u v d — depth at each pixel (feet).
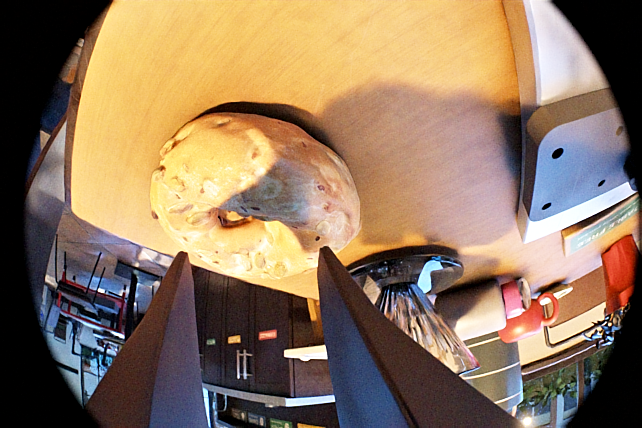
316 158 0.292
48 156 1.173
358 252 0.637
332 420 4.227
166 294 0.191
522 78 0.231
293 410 4.910
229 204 0.286
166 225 0.351
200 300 5.726
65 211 4.163
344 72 0.264
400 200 0.470
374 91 0.286
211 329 4.943
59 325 10.777
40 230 1.394
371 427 0.172
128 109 0.260
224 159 0.250
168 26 0.186
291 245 0.396
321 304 0.282
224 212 0.402
